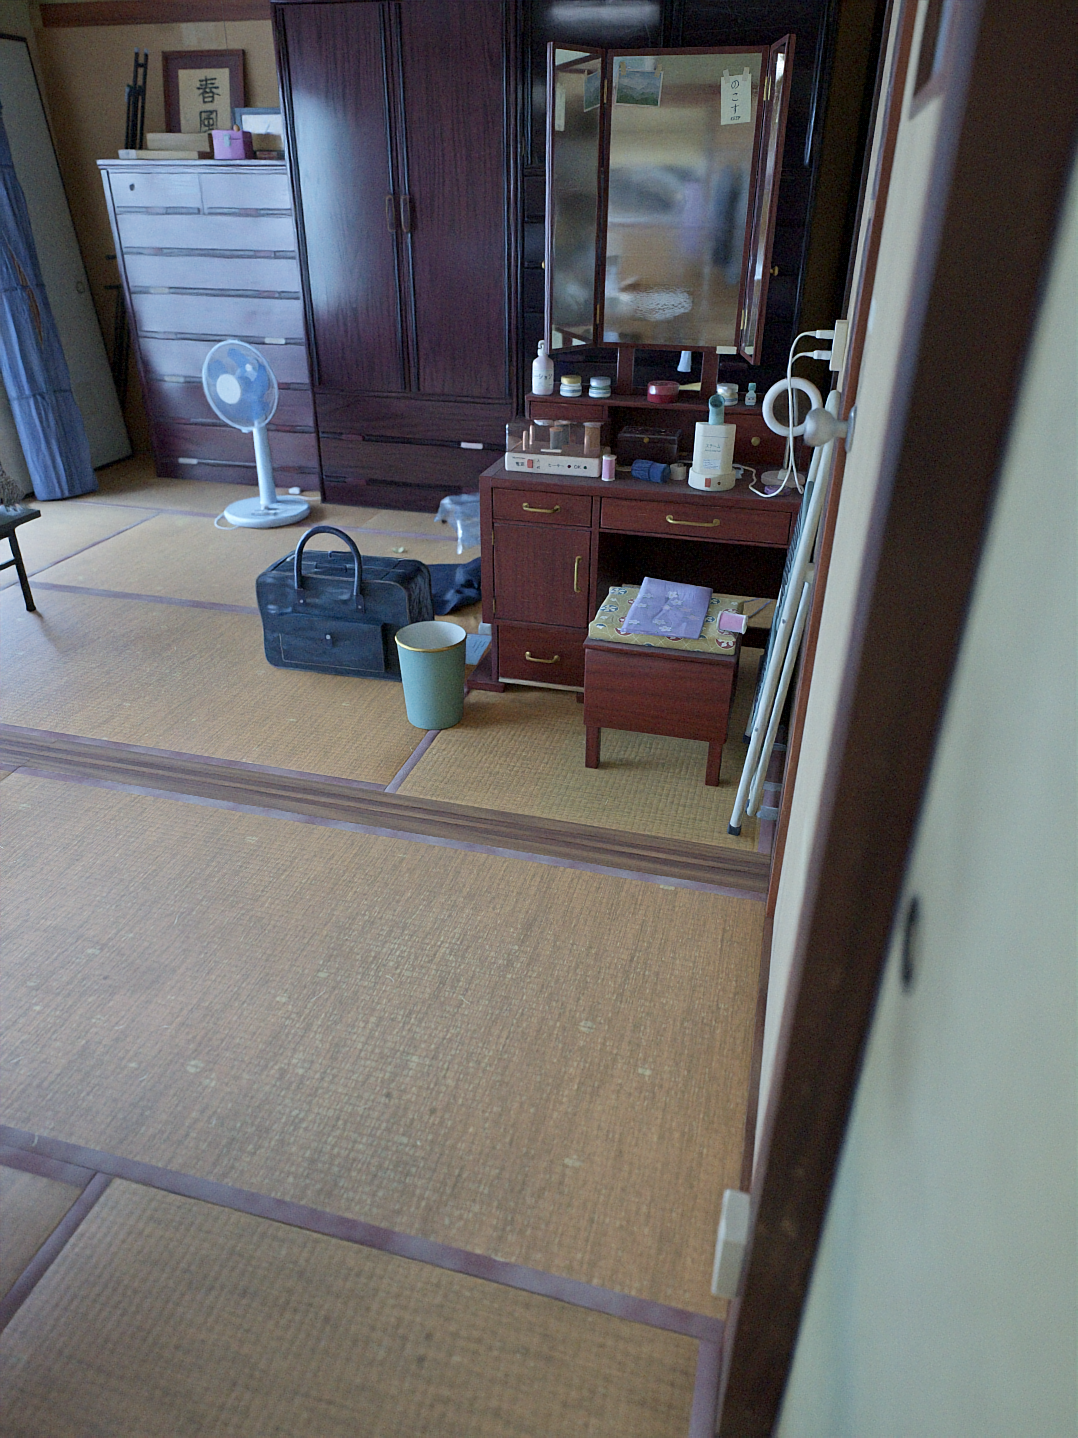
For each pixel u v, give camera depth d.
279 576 2.620
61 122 4.340
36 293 3.955
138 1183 1.341
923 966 0.567
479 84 3.314
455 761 2.329
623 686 2.170
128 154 3.993
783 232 3.278
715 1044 1.565
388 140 3.464
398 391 3.894
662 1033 1.584
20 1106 1.450
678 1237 1.277
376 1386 1.116
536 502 2.357
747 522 2.243
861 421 1.178
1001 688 0.469
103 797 2.183
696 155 2.241
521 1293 1.210
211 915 1.834
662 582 2.288
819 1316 0.803
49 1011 1.617
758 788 2.030
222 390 3.703
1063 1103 0.311
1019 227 0.489
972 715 0.526
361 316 3.792
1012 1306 0.334
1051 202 0.480
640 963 1.727
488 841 2.044
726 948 1.762
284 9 3.366
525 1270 1.235
